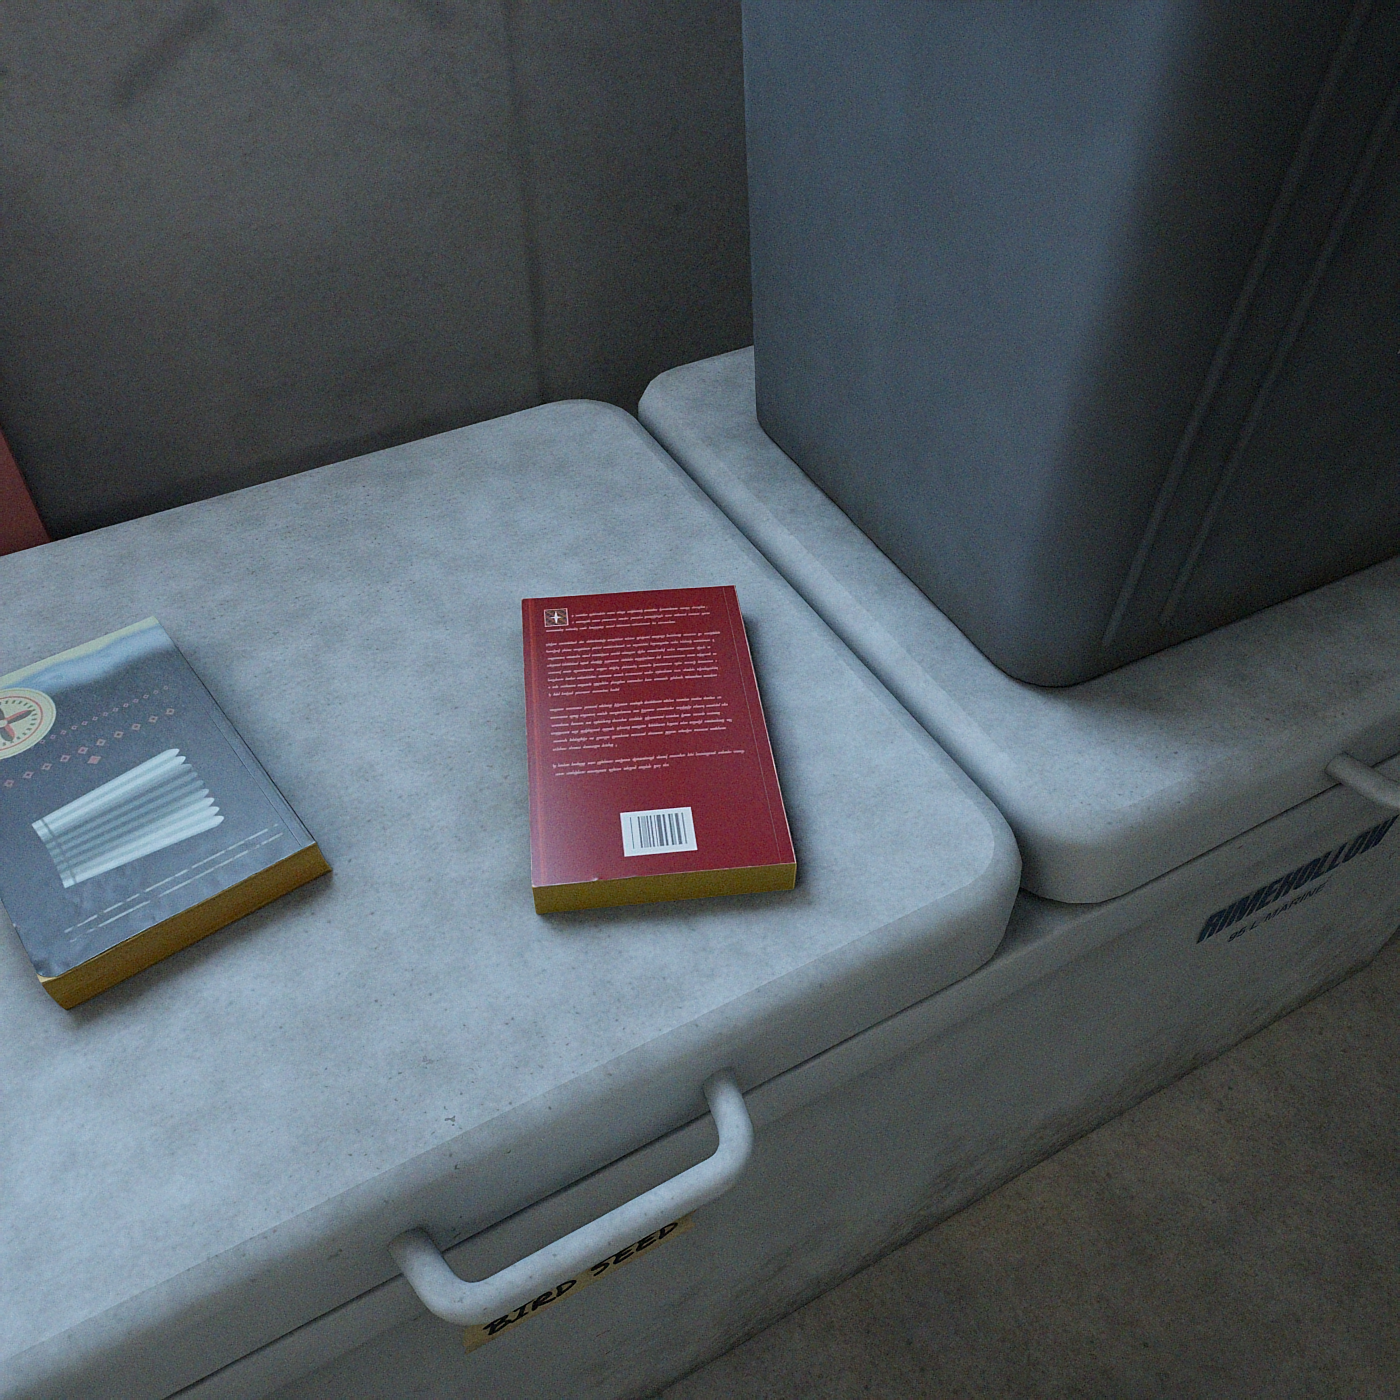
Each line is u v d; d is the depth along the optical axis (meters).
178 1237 0.429
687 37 0.935
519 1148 0.459
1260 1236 0.858
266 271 0.891
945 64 0.491
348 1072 0.471
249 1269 0.424
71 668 0.591
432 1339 0.539
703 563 0.684
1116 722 0.603
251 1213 0.434
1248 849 0.642
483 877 0.535
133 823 0.527
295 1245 0.430
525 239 0.973
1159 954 0.700
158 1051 0.477
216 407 0.936
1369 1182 0.885
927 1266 0.841
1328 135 0.424
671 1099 0.492
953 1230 0.858
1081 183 0.449
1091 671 0.612
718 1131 0.485
